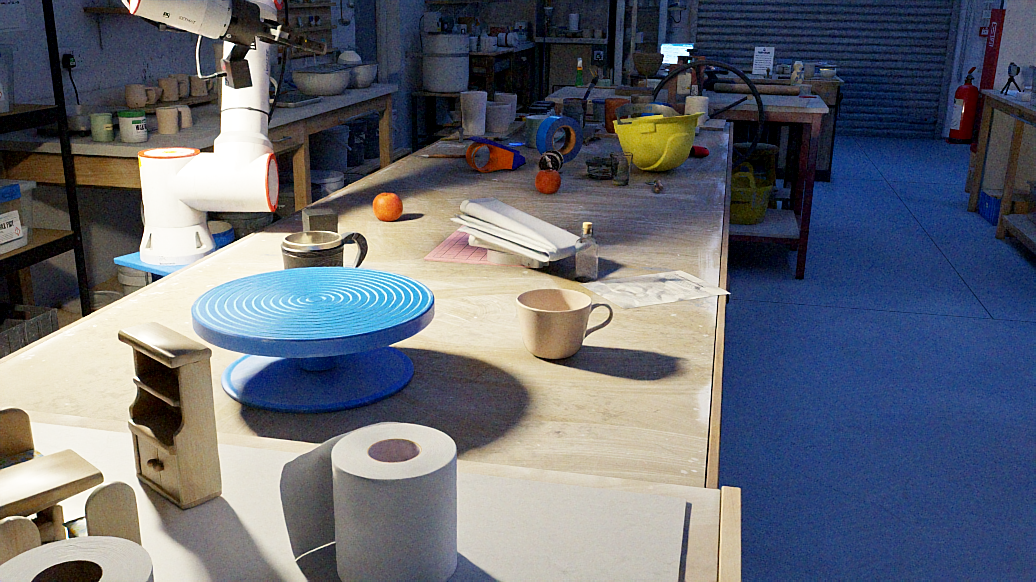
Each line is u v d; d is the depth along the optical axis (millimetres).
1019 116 5586
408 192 2383
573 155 2822
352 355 1308
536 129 3042
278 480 949
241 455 999
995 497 2829
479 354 1341
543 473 977
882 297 4668
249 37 1634
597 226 2070
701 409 1175
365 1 7427
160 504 903
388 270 1729
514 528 871
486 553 832
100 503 760
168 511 891
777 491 2845
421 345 1371
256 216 4231
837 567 2474
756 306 4508
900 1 9445
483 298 1581
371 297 1241
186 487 888
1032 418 3360
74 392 1198
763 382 3635
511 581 794
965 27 9326
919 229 6019
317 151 5800
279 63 5285
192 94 4503
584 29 9939
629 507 909
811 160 4754
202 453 892
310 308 1196
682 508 909
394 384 1217
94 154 3336
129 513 781
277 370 1253
